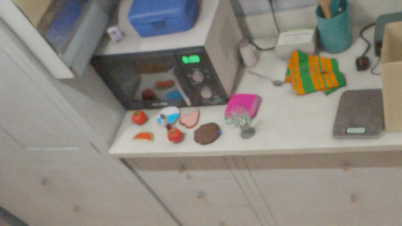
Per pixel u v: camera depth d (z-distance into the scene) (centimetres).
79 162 204.0
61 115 176.7
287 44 181.5
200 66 168.1
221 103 182.6
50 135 191.5
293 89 174.2
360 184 180.8
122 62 174.5
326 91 170.5
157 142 183.8
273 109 175.3
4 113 184.6
